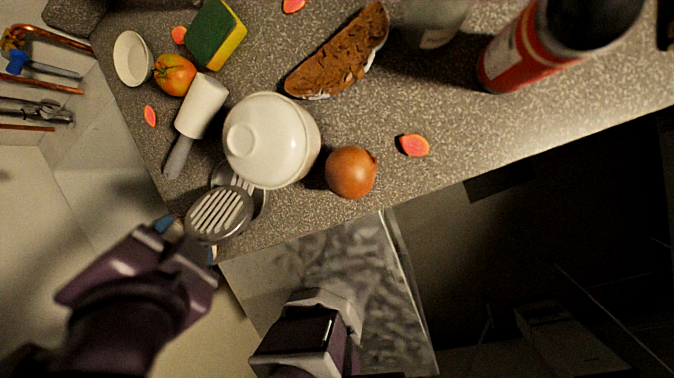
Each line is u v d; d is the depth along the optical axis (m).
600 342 0.788
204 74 0.284
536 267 1.084
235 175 0.335
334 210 0.317
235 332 1.073
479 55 0.223
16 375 0.105
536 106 0.224
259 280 0.539
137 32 0.323
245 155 0.193
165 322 0.116
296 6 0.253
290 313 0.471
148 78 0.333
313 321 0.422
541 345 0.923
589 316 1.053
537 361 0.987
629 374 0.664
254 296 0.559
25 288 0.457
